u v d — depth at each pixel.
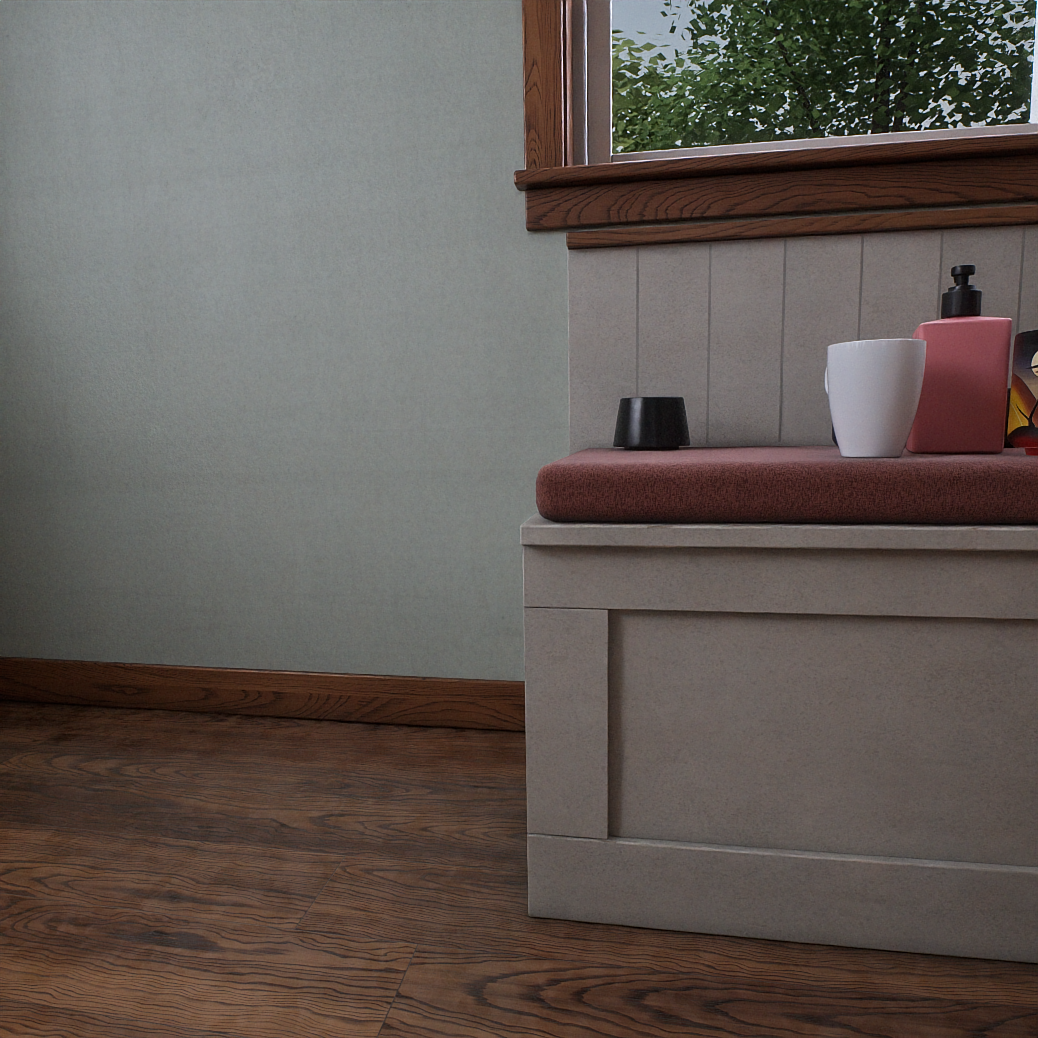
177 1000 0.619
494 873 0.793
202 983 0.638
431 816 0.913
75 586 1.284
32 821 0.912
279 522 1.196
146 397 1.206
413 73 1.056
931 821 0.648
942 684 0.630
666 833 0.694
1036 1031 0.568
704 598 0.647
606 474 0.640
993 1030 0.571
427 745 1.119
